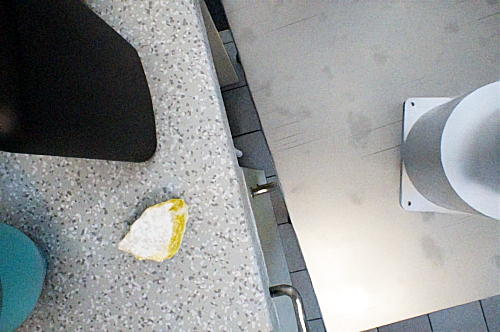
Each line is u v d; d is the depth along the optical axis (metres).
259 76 0.322
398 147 0.306
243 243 0.193
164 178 0.200
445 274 0.298
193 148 0.199
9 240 0.166
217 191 0.196
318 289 0.308
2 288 0.150
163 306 0.196
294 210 0.314
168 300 0.196
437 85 0.305
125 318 0.198
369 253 0.305
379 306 0.302
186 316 0.195
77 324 0.201
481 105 0.229
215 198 0.196
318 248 0.310
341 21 0.317
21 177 0.209
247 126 1.107
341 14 0.317
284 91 0.319
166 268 0.197
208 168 0.197
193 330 0.194
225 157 0.196
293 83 0.319
